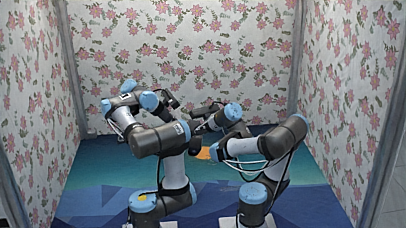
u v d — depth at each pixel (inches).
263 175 48.78
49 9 58.48
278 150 40.89
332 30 55.08
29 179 46.86
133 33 66.44
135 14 64.85
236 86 73.19
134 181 62.21
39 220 49.00
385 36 40.72
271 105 75.88
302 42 68.28
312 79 65.06
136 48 67.82
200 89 72.85
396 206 94.73
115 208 56.44
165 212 46.12
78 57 67.64
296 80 72.18
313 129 66.14
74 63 66.87
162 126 42.95
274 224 51.77
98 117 73.88
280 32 68.64
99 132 75.52
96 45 66.88
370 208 43.77
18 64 45.58
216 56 69.88
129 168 65.45
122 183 61.79
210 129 53.82
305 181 61.01
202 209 55.93
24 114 46.73
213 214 54.92
